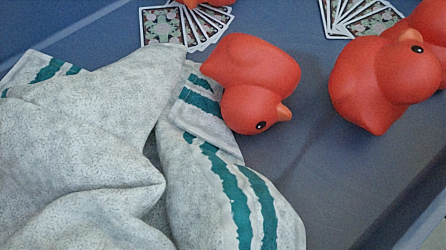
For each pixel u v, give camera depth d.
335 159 0.406
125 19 0.503
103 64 0.465
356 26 0.499
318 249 0.360
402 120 0.432
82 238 0.293
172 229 0.337
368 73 0.375
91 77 0.345
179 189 0.335
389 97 0.375
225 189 0.297
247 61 0.373
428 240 0.617
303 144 0.415
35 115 0.320
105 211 0.299
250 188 0.300
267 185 0.316
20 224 0.362
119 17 0.505
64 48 0.477
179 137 0.358
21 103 0.327
